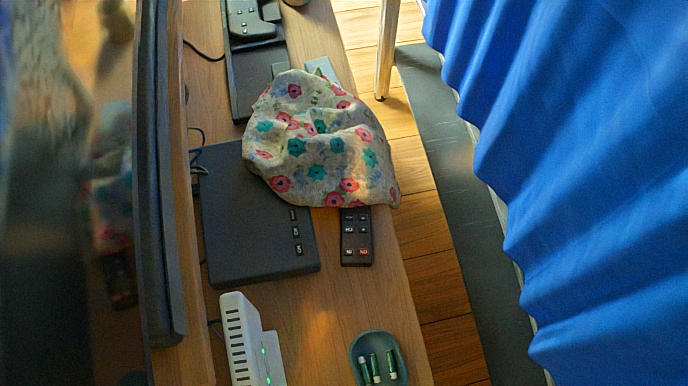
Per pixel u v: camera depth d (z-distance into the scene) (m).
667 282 0.330
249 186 0.769
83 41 0.284
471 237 1.165
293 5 0.978
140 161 0.469
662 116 0.298
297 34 0.950
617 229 0.392
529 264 0.610
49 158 0.221
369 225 0.767
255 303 0.739
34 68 0.214
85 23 0.290
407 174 1.490
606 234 0.414
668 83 0.283
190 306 0.469
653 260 0.343
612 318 0.402
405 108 1.585
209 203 0.758
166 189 0.482
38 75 0.214
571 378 0.529
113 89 0.335
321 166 0.764
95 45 0.306
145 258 0.429
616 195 0.388
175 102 0.566
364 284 0.750
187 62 0.927
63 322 0.203
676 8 0.270
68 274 0.220
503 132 0.578
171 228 0.473
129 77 0.379
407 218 1.433
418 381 0.689
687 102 0.270
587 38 0.379
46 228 0.206
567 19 0.388
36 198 0.201
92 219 0.263
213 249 0.728
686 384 0.321
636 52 0.329
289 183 0.743
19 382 0.154
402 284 0.750
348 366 0.700
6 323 0.157
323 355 0.707
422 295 1.341
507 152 0.601
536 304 0.575
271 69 0.891
